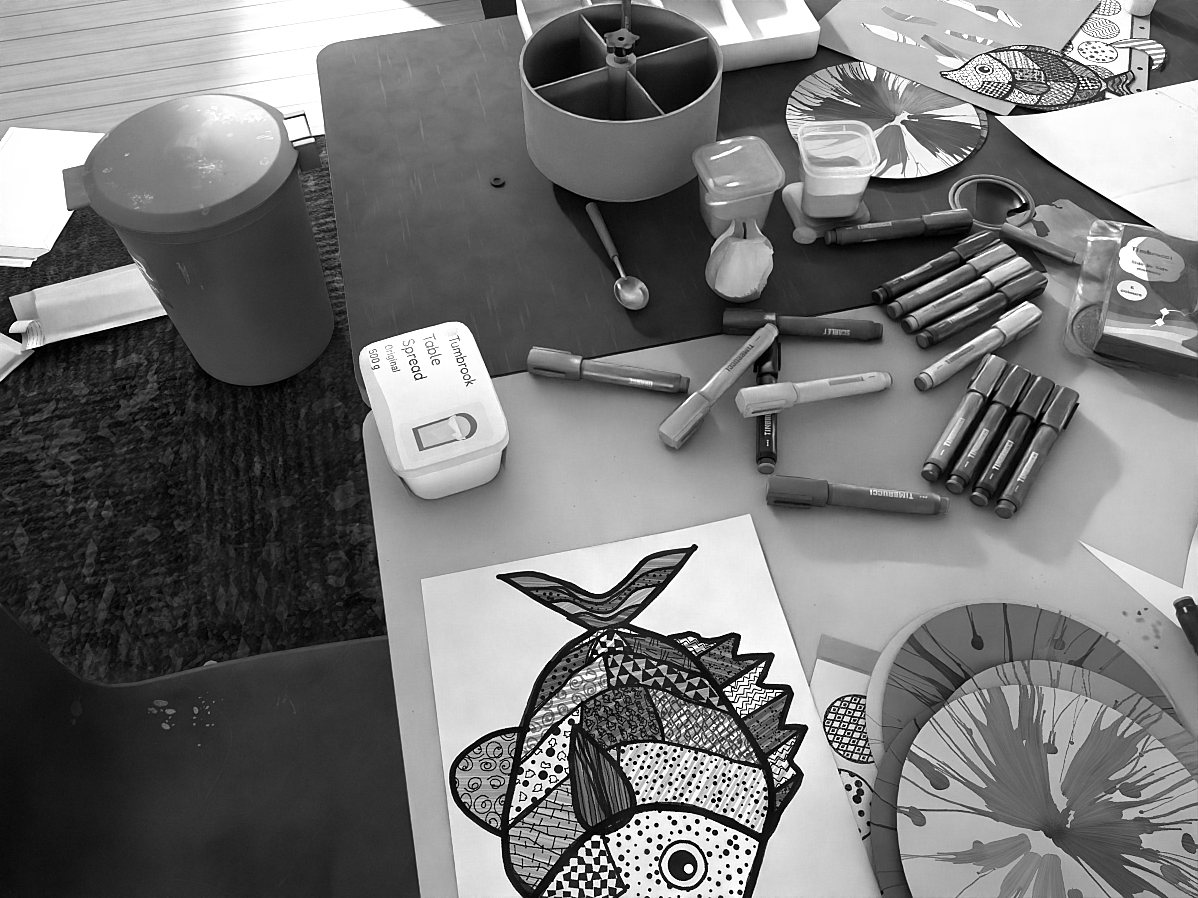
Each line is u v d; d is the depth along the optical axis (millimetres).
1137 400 831
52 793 842
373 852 887
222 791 918
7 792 797
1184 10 1151
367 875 875
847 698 687
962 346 850
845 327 863
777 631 716
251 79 2177
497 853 633
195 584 1471
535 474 799
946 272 908
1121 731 656
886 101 1061
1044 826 624
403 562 756
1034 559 747
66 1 2366
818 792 650
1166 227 943
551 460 807
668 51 956
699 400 810
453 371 781
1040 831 622
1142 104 1046
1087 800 632
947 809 631
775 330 839
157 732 937
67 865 833
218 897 867
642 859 629
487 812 648
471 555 758
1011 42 1117
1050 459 799
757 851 630
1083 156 1003
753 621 721
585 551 757
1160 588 731
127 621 1438
